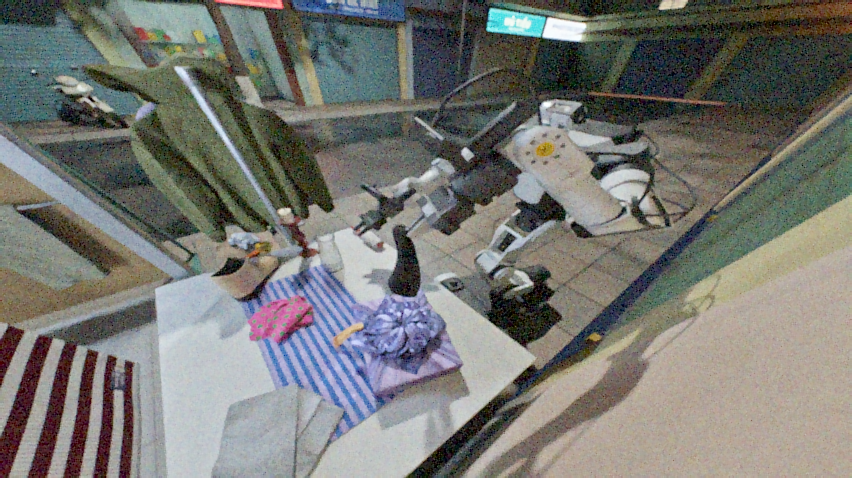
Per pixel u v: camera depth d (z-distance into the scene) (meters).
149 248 0.817
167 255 0.871
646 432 0.213
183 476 0.493
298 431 0.547
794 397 0.142
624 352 0.462
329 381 0.640
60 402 0.291
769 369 0.173
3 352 0.274
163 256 0.857
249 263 0.829
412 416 0.583
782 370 0.164
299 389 0.616
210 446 0.532
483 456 0.570
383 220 0.903
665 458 0.173
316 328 0.765
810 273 0.238
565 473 0.251
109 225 0.720
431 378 0.608
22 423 0.250
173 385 0.629
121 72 0.704
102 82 0.684
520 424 0.575
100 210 0.688
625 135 0.708
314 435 0.542
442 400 0.611
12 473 0.224
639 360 0.371
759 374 0.176
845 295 0.181
